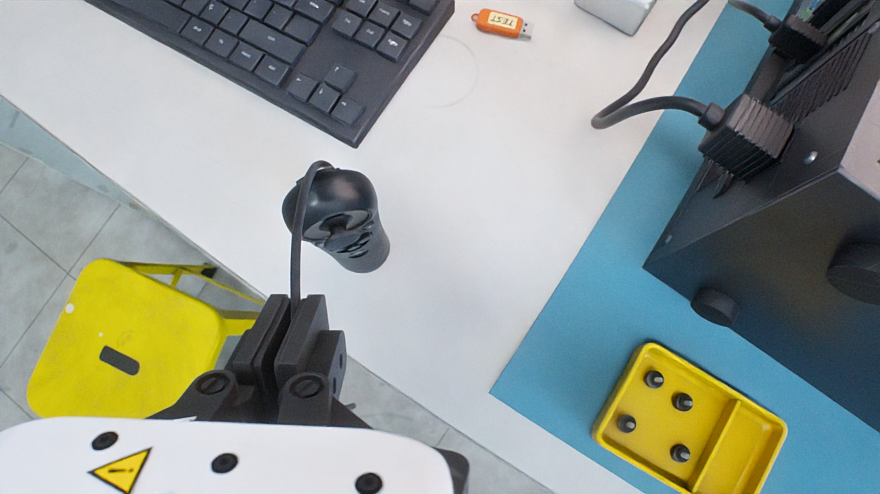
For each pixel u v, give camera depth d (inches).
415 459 3.68
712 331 12.96
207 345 28.04
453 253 13.48
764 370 12.74
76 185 49.12
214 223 13.65
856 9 10.44
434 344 12.99
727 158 9.16
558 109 14.34
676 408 12.30
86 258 47.52
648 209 13.65
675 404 12.28
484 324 13.09
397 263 13.42
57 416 27.12
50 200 48.79
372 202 8.71
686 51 14.78
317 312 6.36
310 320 6.10
